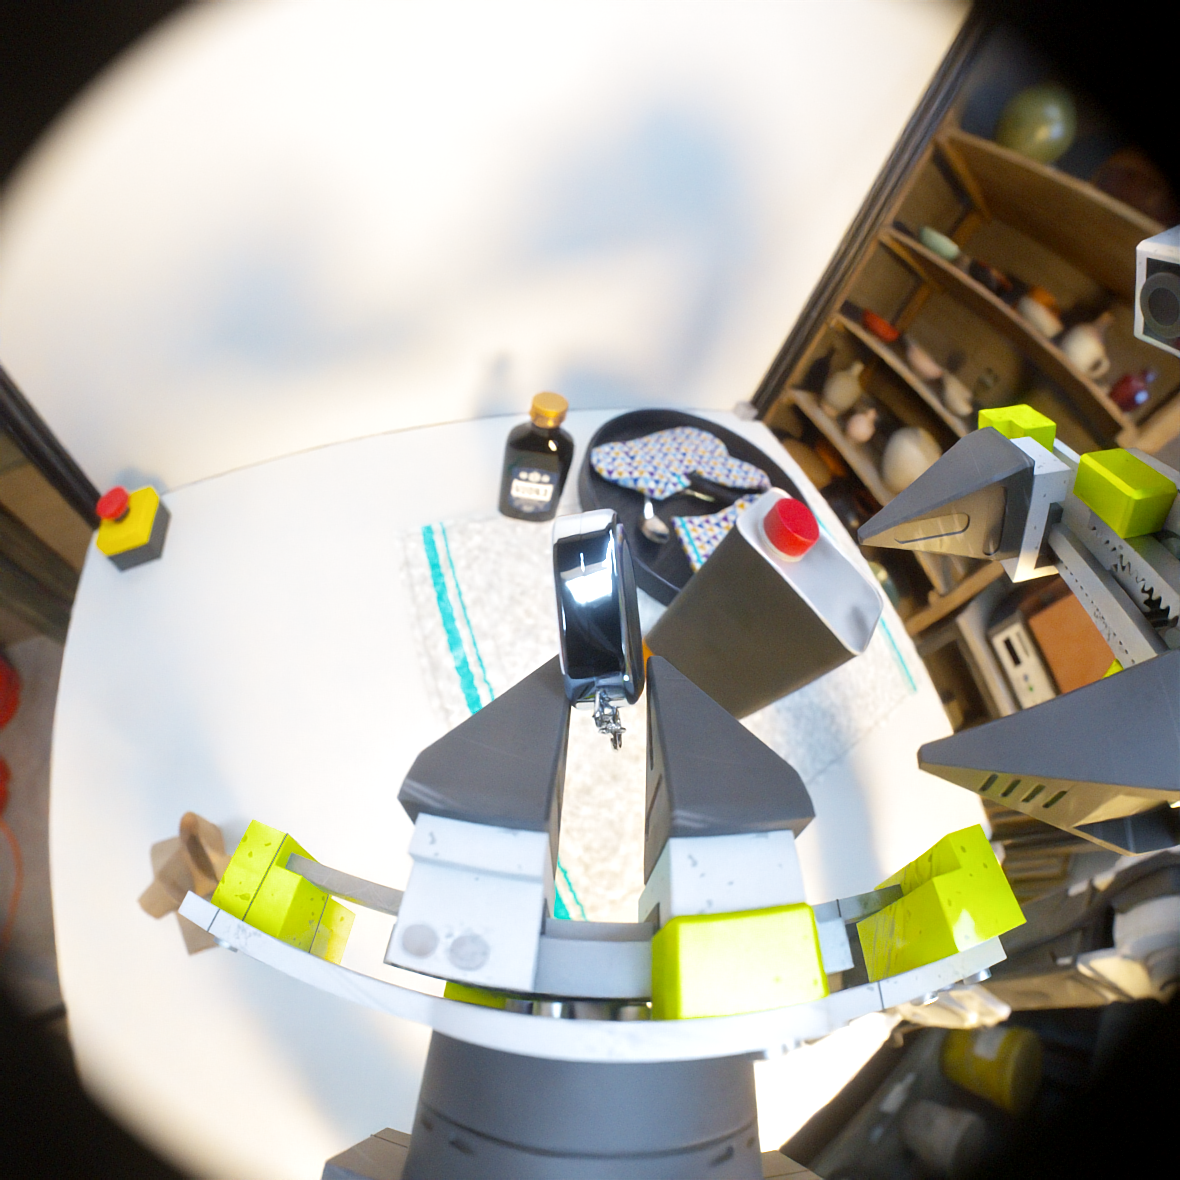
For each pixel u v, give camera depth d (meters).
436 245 0.286
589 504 0.432
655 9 0.124
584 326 0.440
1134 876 0.060
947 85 0.147
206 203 0.146
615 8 0.122
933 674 1.409
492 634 0.361
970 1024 0.115
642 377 0.548
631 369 0.528
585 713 0.345
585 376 0.513
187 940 0.140
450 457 0.461
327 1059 0.139
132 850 0.165
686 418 0.571
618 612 0.088
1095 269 0.409
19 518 0.444
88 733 0.190
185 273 0.179
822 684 0.419
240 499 0.362
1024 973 0.086
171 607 0.280
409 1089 0.142
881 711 0.420
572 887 0.266
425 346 0.383
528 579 0.398
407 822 0.266
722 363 0.568
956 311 0.938
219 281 0.205
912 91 0.174
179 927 0.146
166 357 0.224
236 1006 0.137
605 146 0.240
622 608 0.089
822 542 0.239
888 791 0.369
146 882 0.158
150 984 0.116
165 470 0.313
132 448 0.264
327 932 0.060
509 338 0.419
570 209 0.296
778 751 0.365
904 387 1.285
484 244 0.304
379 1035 0.163
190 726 0.239
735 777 0.068
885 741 0.404
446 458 0.459
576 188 0.276
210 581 0.308
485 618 0.367
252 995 0.147
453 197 0.248
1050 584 0.655
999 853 0.318
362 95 0.137
